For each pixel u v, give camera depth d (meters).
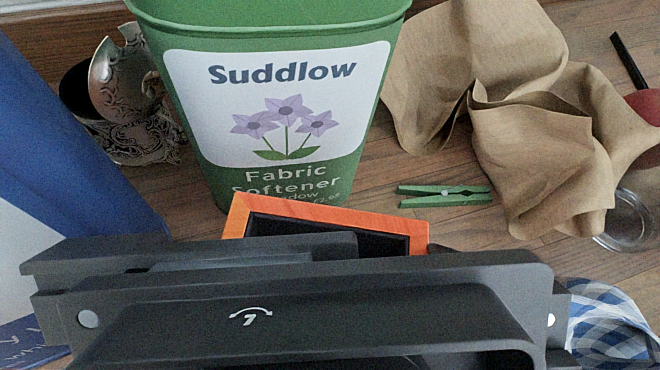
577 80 0.283
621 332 0.229
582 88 0.278
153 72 0.190
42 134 0.107
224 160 0.184
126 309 0.076
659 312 0.264
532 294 0.078
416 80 0.311
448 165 0.303
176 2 0.107
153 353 0.062
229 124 0.158
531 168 0.259
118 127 0.218
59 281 0.099
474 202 0.283
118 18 0.269
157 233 0.107
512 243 0.277
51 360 0.204
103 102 0.180
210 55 0.124
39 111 0.110
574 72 0.278
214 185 0.214
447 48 0.293
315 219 0.149
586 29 0.408
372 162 0.296
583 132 0.201
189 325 0.069
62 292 0.098
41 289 0.100
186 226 0.255
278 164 0.193
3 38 0.106
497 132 0.237
